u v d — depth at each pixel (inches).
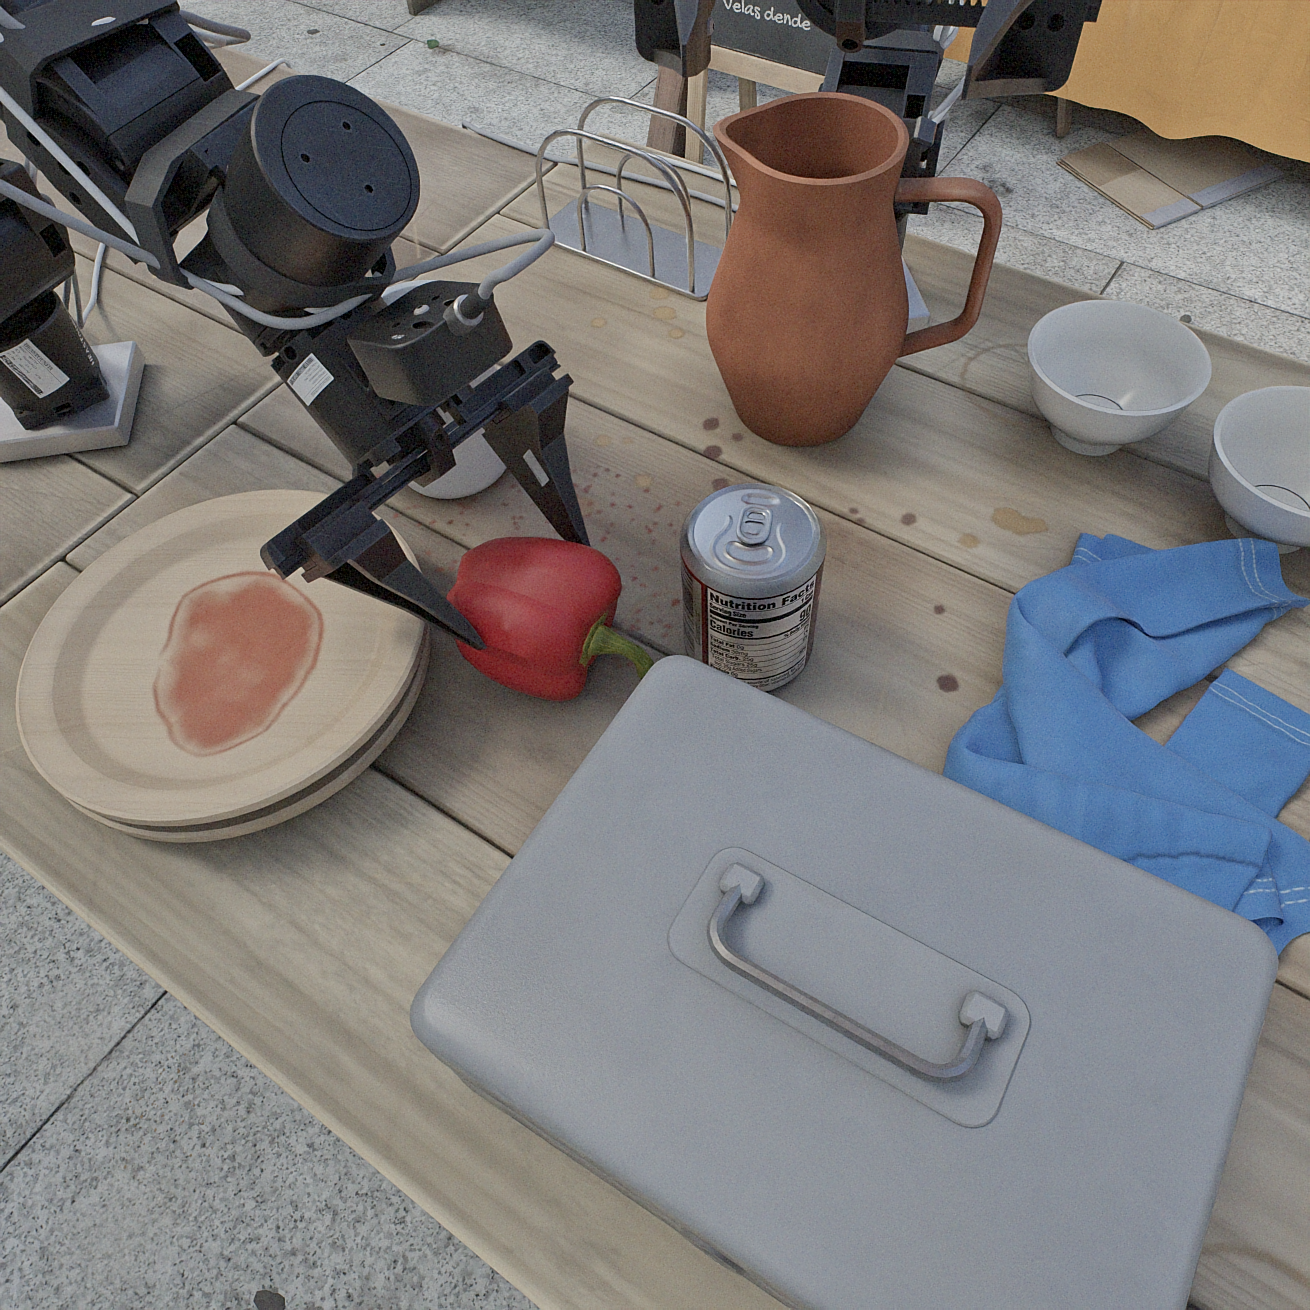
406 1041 16.88
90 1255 45.94
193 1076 50.14
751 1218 12.09
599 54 106.52
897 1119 12.63
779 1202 12.17
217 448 25.14
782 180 18.84
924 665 20.60
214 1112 49.15
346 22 113.33
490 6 113.88
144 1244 46.09
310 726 18.81
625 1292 14.74
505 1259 15.04
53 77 14.54
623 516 23.25
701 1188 12.30
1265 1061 16.10
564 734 20.07
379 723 18.39
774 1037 13.25
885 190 19.31
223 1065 50.37
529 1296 14.81
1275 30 74.68
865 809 15.01
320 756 17.91
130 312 28.54
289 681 19.42
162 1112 49.26
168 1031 51.43
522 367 19.28
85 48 15.11
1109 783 17.79
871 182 18.85
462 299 14.13
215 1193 47.14
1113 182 88.74
